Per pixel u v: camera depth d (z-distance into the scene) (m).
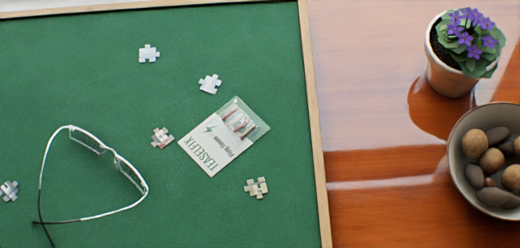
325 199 0.930
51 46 1.042
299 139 0.971
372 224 0.972
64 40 1.046
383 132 1.030
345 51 1.088
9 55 1.037
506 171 0.957
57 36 1.049
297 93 1.001
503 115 0.994
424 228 0.968
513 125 0.999
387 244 0.959
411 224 0.971
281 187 0.943
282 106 0.993
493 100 1.049
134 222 0.926
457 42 0.974
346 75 1.071
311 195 0.937
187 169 0.956
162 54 1.032
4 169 0.960
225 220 0.925
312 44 1.094
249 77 1.013
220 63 1.024
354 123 1.037
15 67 1.028
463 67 0.970
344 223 0.973
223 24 1.052
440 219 0.973
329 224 0.916
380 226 0.970
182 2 1.064
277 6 1.063
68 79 1.018
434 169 1.004
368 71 1.073
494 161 0.959
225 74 1.016
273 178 0.948
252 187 0.942
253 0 1.064
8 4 1.288
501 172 0.991
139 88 1.009
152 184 0.948
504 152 0.980
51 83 1.016
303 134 0.974
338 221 0.975
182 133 0.978
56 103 1.002
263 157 0.961
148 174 0.954
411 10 1.118
